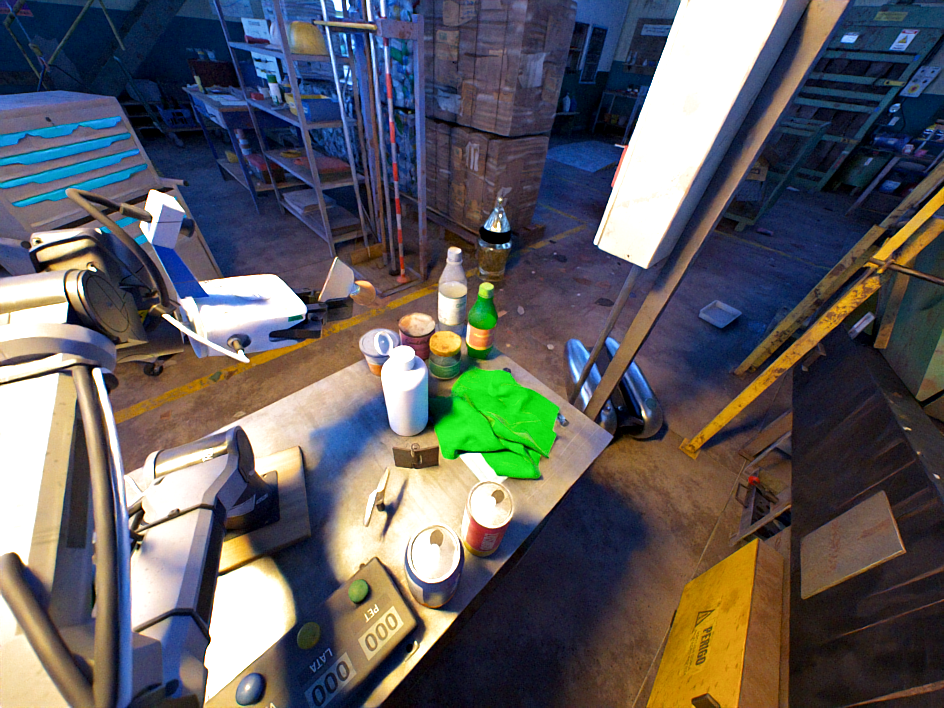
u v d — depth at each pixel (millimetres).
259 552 414
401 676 352
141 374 1671
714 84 534
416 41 1570
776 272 3101
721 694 587
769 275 3043
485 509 369
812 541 701
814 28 512
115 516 155
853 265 1534
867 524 606
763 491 1043
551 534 1263
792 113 5346
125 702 129
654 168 645
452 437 546
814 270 3197
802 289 2890
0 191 1100
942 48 4668
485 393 617
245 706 306
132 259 294
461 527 465
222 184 3675
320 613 359
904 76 4456
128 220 1436
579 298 2507
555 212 3825
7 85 4271
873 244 1460
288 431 555
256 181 3210
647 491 1419
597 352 1028
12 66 4223
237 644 361
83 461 181
